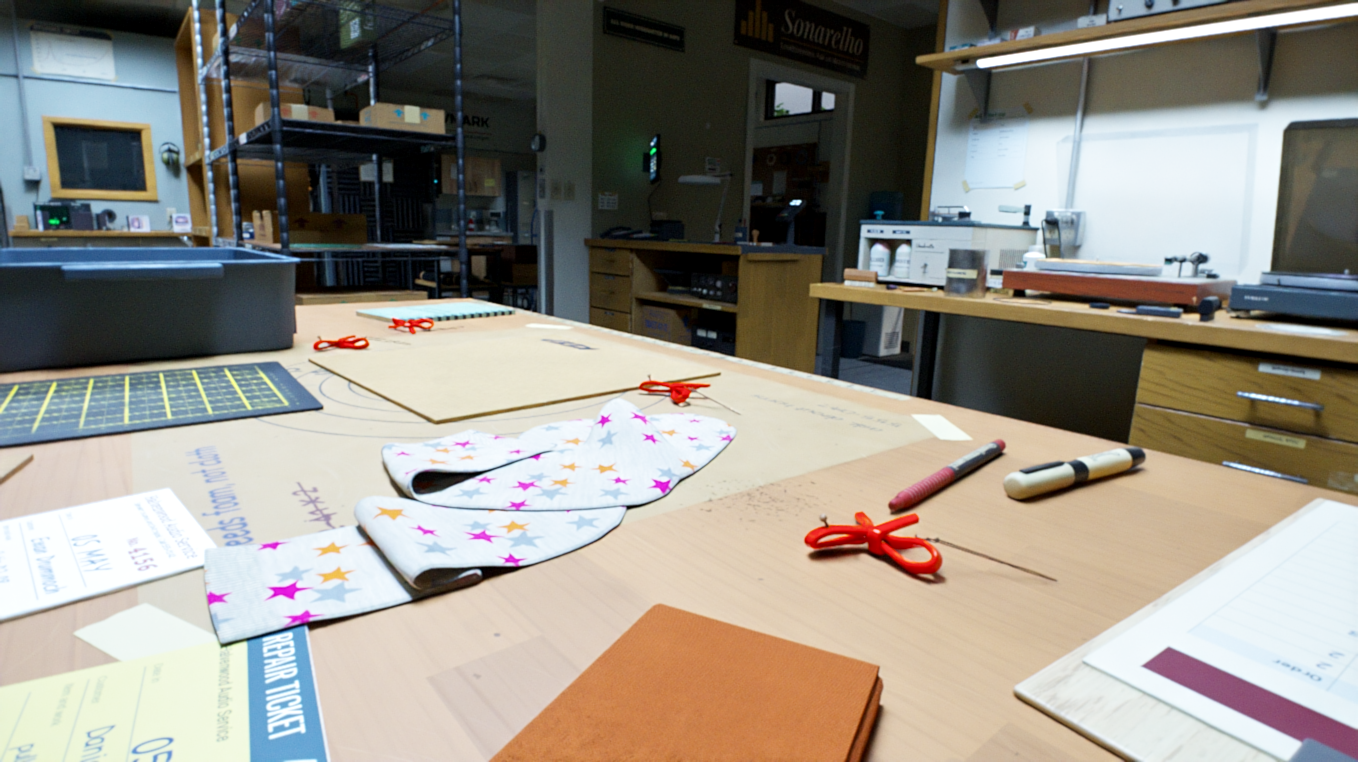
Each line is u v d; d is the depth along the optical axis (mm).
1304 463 1239
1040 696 214
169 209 5943
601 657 213
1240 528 355
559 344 835
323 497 363
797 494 389
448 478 389
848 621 261
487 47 6918
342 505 353
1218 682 219
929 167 2482
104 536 303
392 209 6991
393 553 279
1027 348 2256
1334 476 1207
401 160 6964
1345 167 1612
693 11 4444
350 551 299
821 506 372
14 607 244
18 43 5106
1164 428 1411
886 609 270
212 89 3218
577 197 4157
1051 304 1636
